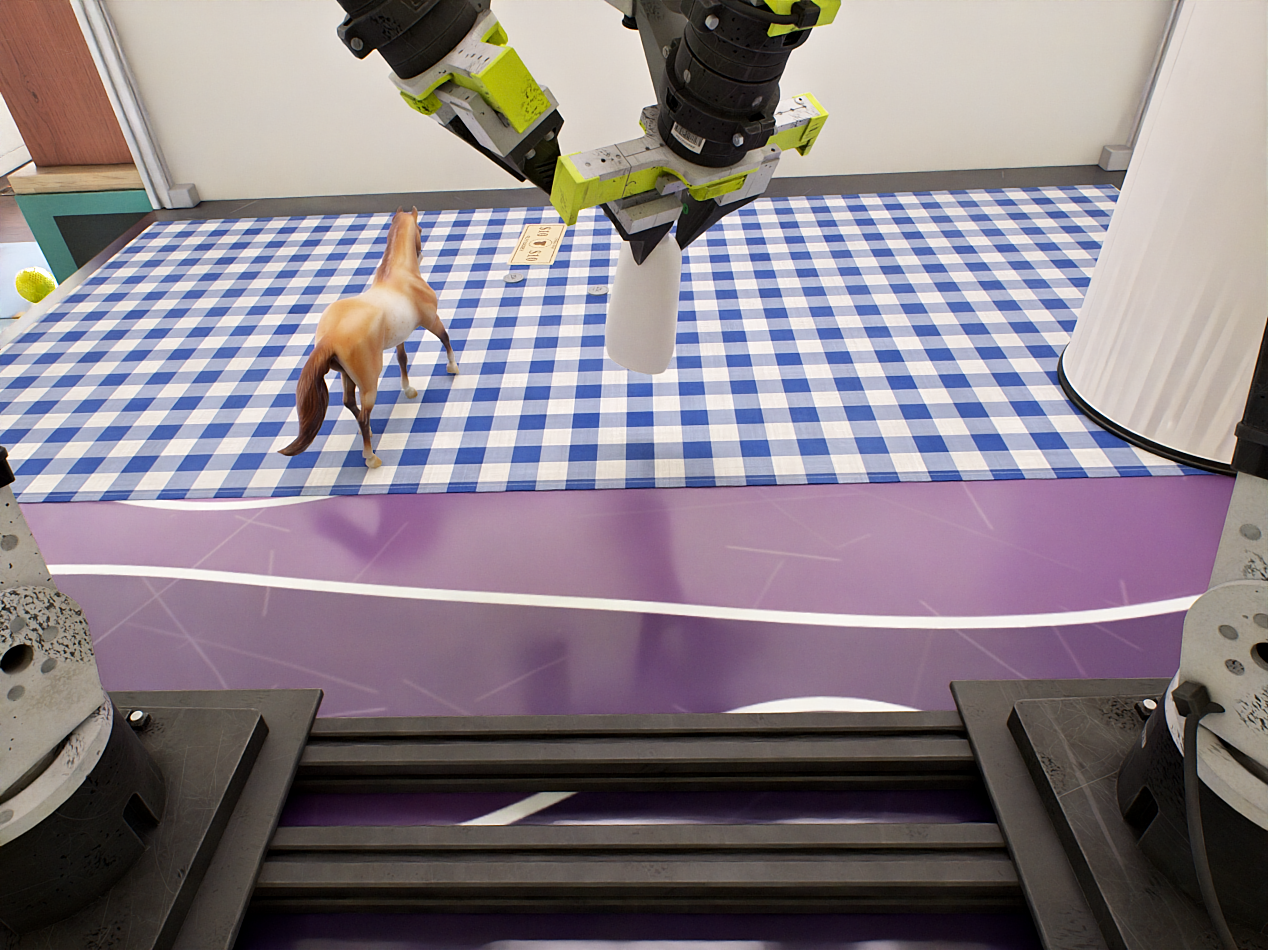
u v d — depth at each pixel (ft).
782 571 1.868
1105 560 1.847
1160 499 1.996
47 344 2.898
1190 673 1.034
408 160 3.866
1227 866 1.048
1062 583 1.799
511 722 1.468
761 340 2.682
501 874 1.256
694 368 2.566
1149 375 2.067
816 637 1.714
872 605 1.775
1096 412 2.234
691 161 1.543
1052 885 1.185
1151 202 1.957
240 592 1.897
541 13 3.474
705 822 1.410
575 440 2.296
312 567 1.951
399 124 3.766
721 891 1.241
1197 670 1.024
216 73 3.647
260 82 3.666
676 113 1.468
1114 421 2.191
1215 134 1.765
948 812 1.404
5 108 13.145
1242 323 1.860
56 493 2.219
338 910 1.308
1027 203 3.479
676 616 1.777
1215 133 1.764
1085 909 1.158
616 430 2.325
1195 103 1.797
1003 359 2.521
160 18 3.515
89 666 1.124
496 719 1.475
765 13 1.235
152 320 3.007
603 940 1.269
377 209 3.801
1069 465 2.108
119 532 2.085
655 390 2.478
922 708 1.567
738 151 1.479
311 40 3.556
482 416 2.412
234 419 2.463
